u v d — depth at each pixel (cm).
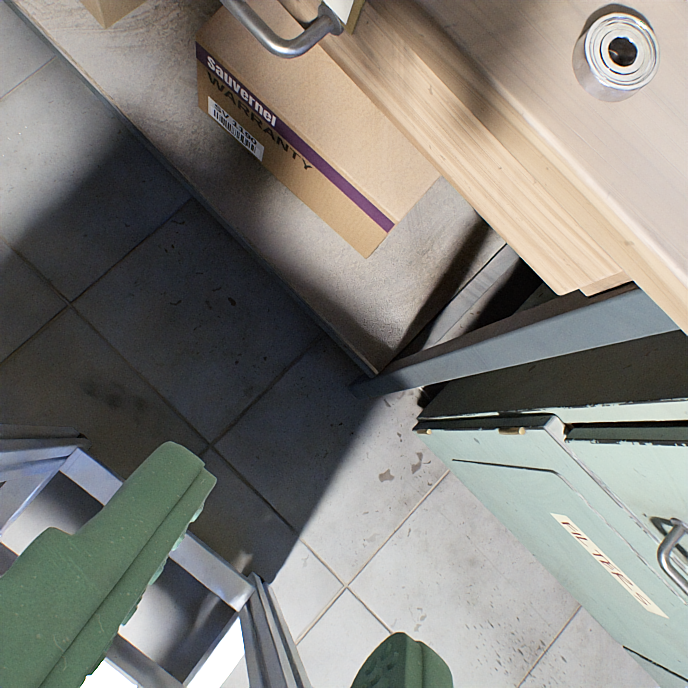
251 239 91.1
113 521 9.3
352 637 108.0
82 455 91.3
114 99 90.4
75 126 110.9
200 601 104.8
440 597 111.1
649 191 28.5
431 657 11.8
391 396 114.0
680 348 53.1
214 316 110.7
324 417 111.7
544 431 64.0
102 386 106.4
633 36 28.1
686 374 49.0
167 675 40.0
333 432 111.6
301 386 111.7
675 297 29.5
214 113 89.7
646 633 88.9
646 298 36.3
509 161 34.5
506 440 74.3
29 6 90.0
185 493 10.8
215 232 112.5
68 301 107.2
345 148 76.9
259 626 78.1
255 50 76.5
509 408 73.5
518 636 112.5
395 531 111.6
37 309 106.2
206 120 92.1
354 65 38.7
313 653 106.7
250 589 92.8
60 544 8.3
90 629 7.8
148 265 110.0
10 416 103.7
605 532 71.6
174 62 92.4
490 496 97.1
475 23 28.2
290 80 76.8
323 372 112.6
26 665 6.9
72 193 109.4
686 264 28.4
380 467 112.2
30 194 108.3
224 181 91.5
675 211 28.6
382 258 93.9
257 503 108.1
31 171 108.8
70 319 106.9
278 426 110.2
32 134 109.6
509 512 95.7
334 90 77.5
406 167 77.9
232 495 107.6
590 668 113.9
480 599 112.2
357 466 111.6
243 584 92.7
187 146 91.2
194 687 90.1
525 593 113.6
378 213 78.8
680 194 28.7
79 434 102.8
